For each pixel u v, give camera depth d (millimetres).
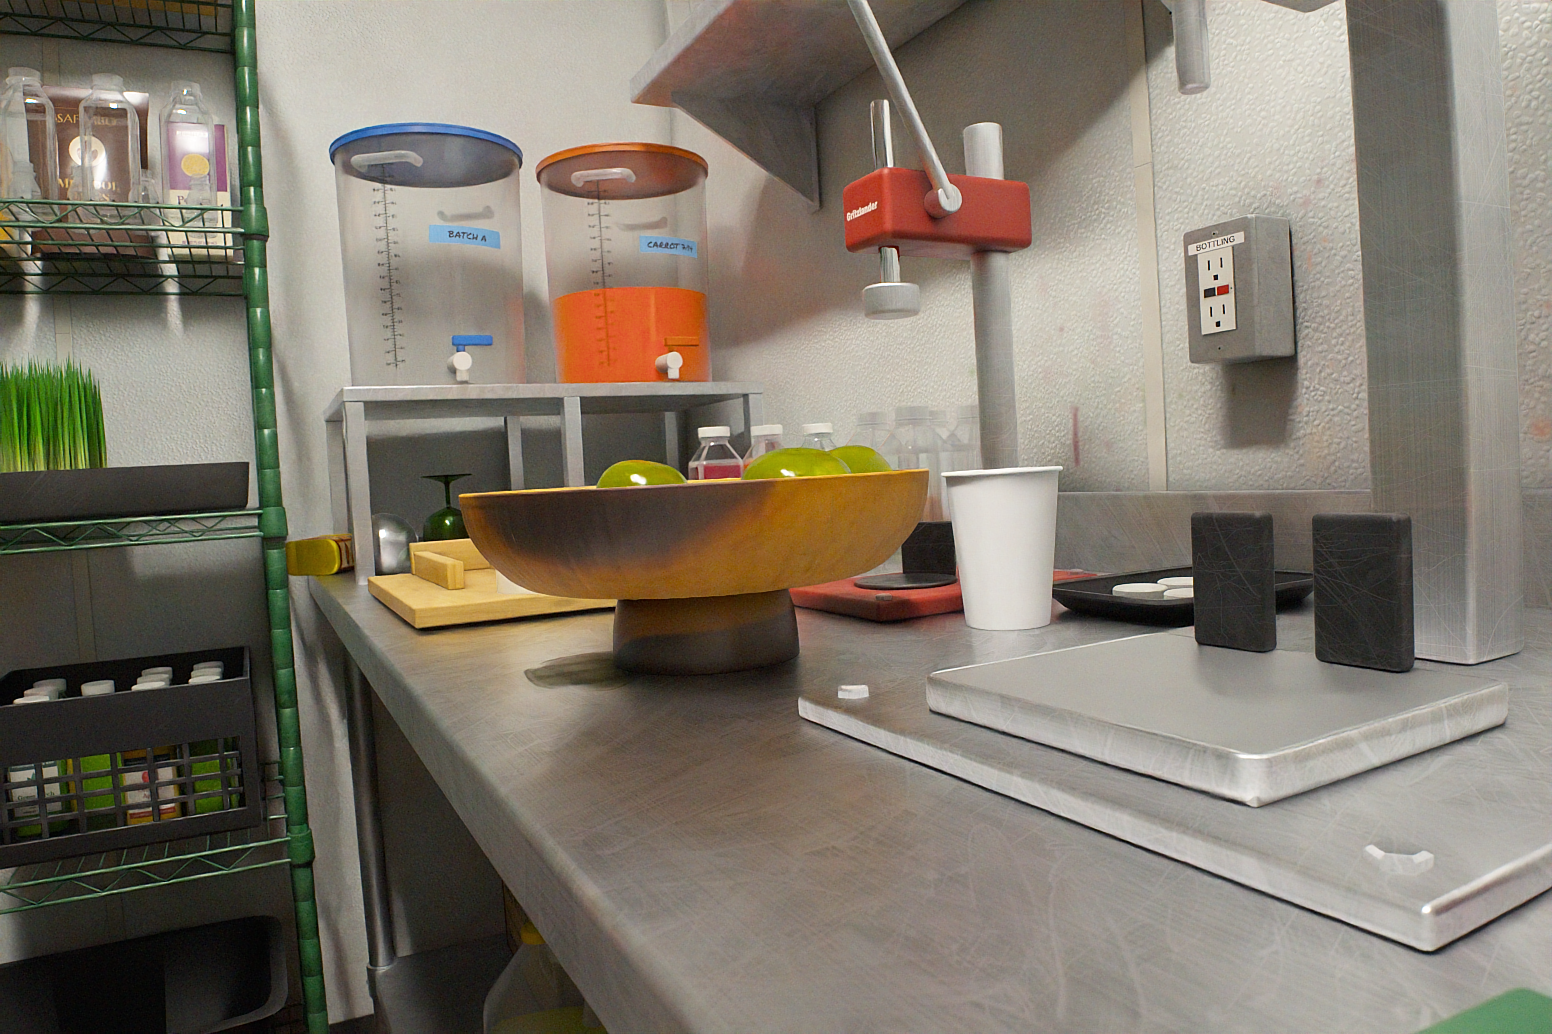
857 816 347
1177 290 945
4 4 1475
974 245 878
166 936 1546
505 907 1726
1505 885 237
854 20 1206
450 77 1788
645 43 1956
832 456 604
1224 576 453
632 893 291
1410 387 470
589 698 560
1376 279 481
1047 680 414
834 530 547
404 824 1767
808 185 1503
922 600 786
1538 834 259
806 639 717
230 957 1578
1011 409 911
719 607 613
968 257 929
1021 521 695
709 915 274
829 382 1516
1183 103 921
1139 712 354
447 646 771
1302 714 336
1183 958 234
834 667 610
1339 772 309
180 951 1551
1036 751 370
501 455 1840
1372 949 230
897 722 424
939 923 261
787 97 1451
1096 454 1052
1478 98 452
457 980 1609
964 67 1192
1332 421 816
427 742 556
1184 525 921
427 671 668
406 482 1764
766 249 1663
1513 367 466
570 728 493
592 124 1910
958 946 248
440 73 1780
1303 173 821
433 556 1076
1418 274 462
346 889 1723
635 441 1957
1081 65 1028
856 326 1440
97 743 1222
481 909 1830
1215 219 901
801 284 1570
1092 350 1046
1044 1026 209
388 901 1673
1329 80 793
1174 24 397
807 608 868
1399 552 382
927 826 333
